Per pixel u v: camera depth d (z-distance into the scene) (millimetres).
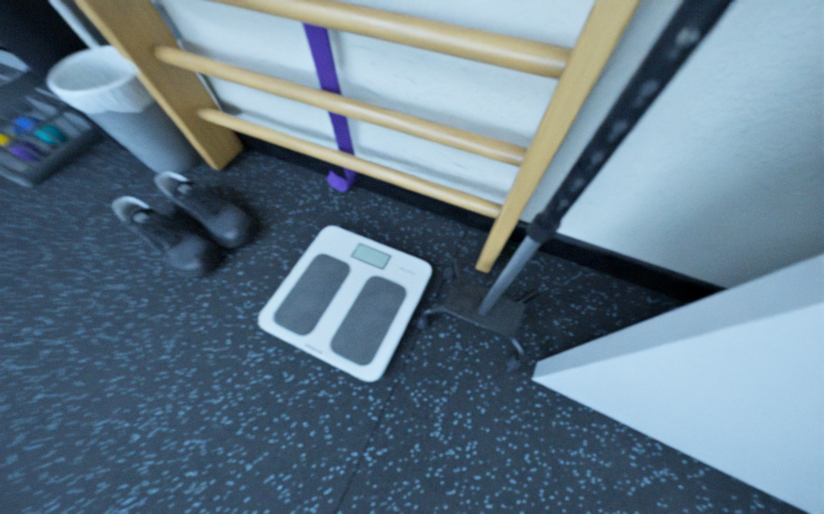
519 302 565
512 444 541
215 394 590
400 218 787
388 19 373
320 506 503
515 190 450
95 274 723
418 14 424
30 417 576
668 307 659
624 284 687
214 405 580
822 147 358
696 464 522
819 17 282
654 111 400
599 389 459
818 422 268
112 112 683
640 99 169
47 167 870
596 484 511
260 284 703
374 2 436
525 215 669
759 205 442
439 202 742
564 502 500
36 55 683
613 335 373
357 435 552
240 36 592
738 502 496
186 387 597
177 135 808
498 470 523
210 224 723
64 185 865
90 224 795
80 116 889
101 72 744
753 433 344
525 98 458
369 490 512
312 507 503
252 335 645
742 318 217
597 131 198
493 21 393
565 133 347
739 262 536
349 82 572
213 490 516
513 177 594
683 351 274
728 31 313
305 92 537
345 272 675
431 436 549
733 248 518
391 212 797
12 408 584
